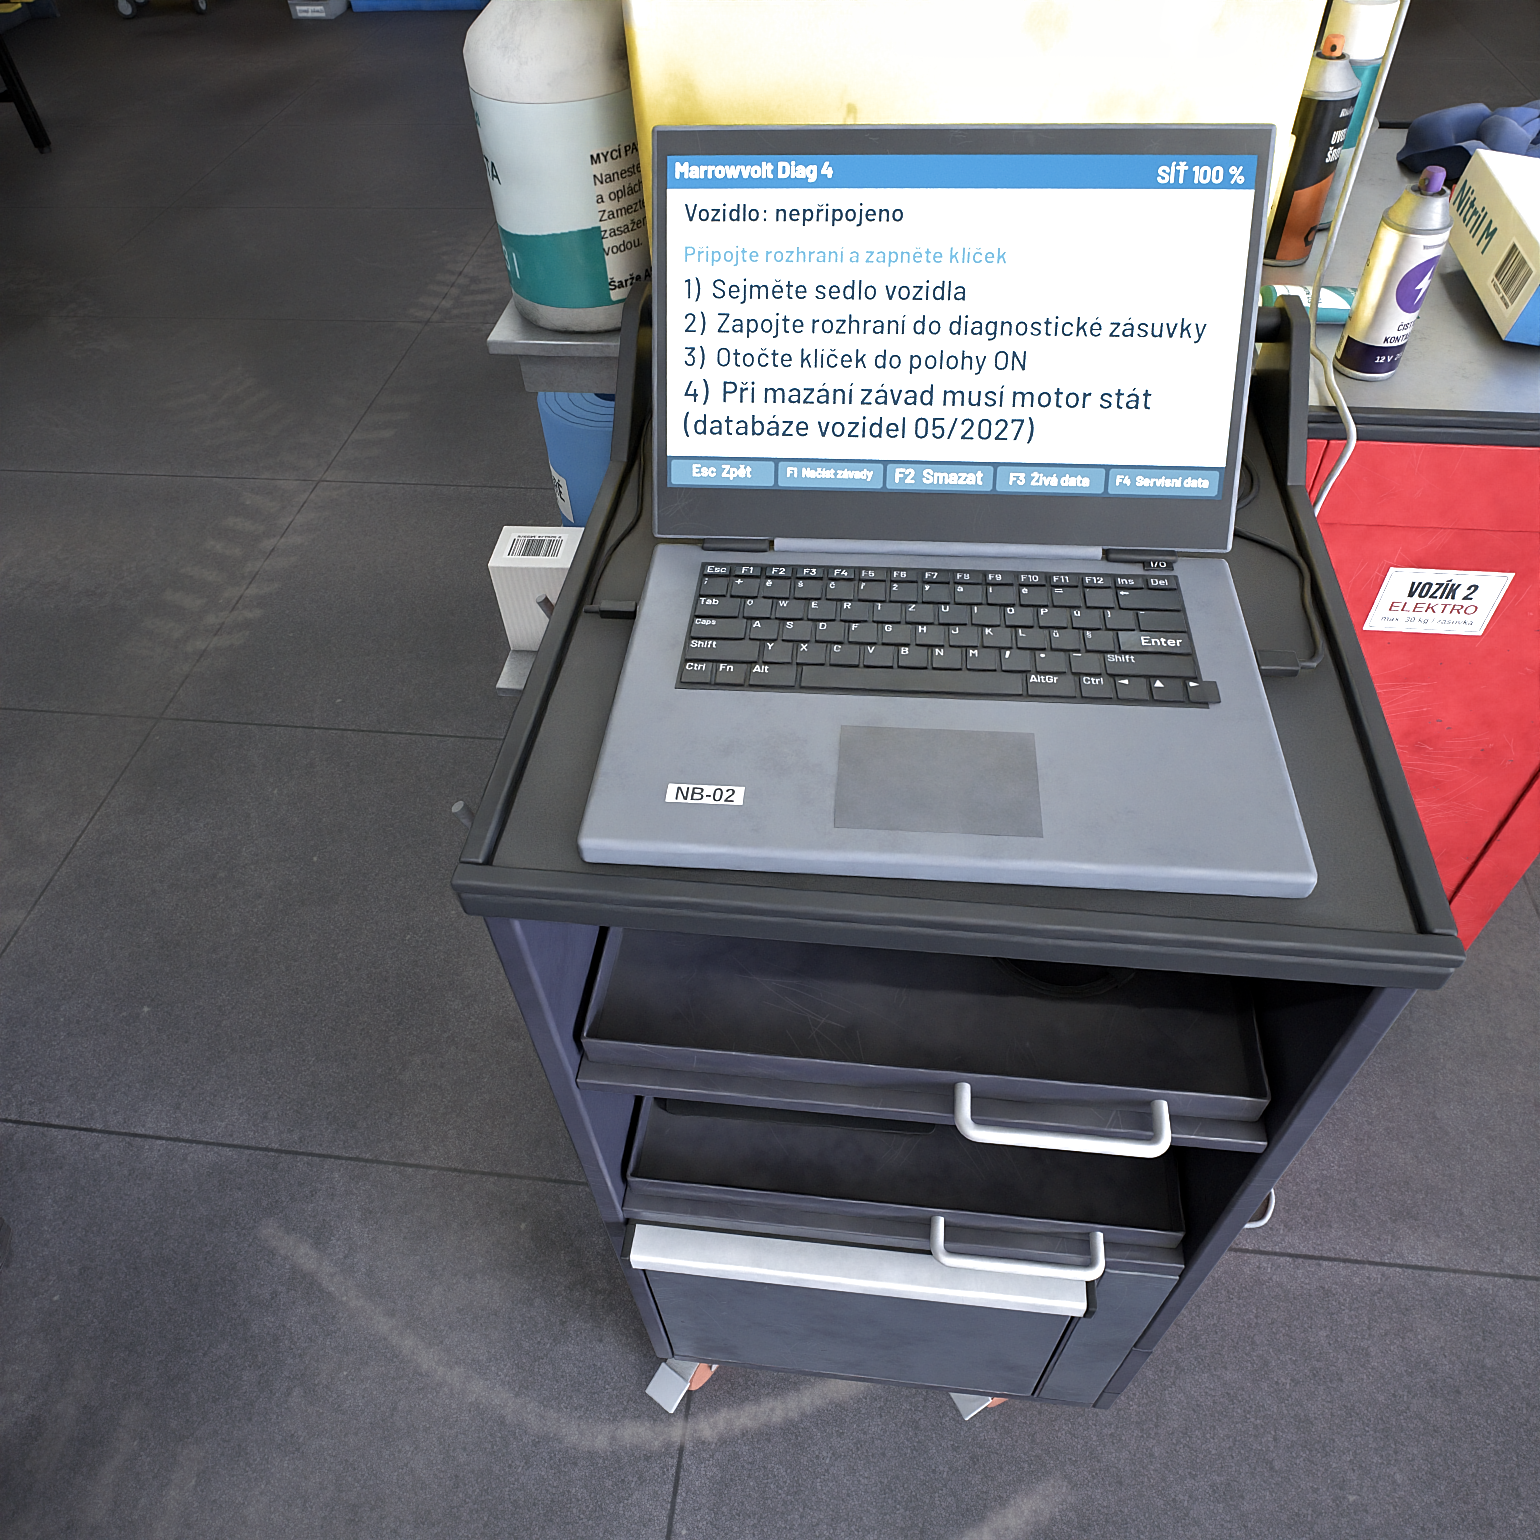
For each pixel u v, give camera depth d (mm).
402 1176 1498
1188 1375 1304
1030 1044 739
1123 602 677
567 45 846
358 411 2837
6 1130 1561
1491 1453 1238
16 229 3725
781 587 698
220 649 2237
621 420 830
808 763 601
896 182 668
